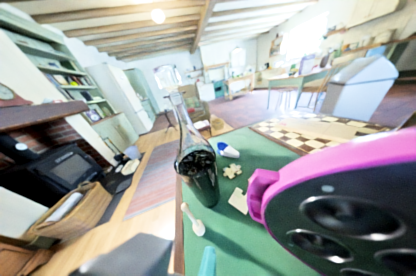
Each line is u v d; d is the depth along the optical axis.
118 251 0.054
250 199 0.134
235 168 0.325
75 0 1.607
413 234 0.065
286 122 0.464
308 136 0.369
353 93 1.177
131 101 2.663
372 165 0.057
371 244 0.082
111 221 0.967
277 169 0.294
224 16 2.981
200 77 5.811
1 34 1.025
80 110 1.368
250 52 5.997
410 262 0.084
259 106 3.018
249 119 2.350
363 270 0.100
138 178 1.410
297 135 0.387
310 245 0.125
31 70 1.154
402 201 0.059
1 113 0.777
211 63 5.296
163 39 3.318
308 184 0.079
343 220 0.082
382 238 0.075
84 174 1.302
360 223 0.085
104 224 0.955
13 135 1.115
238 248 0.177
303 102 2.549
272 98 3.468
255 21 3.750
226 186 0.282
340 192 0.072
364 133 0.325
